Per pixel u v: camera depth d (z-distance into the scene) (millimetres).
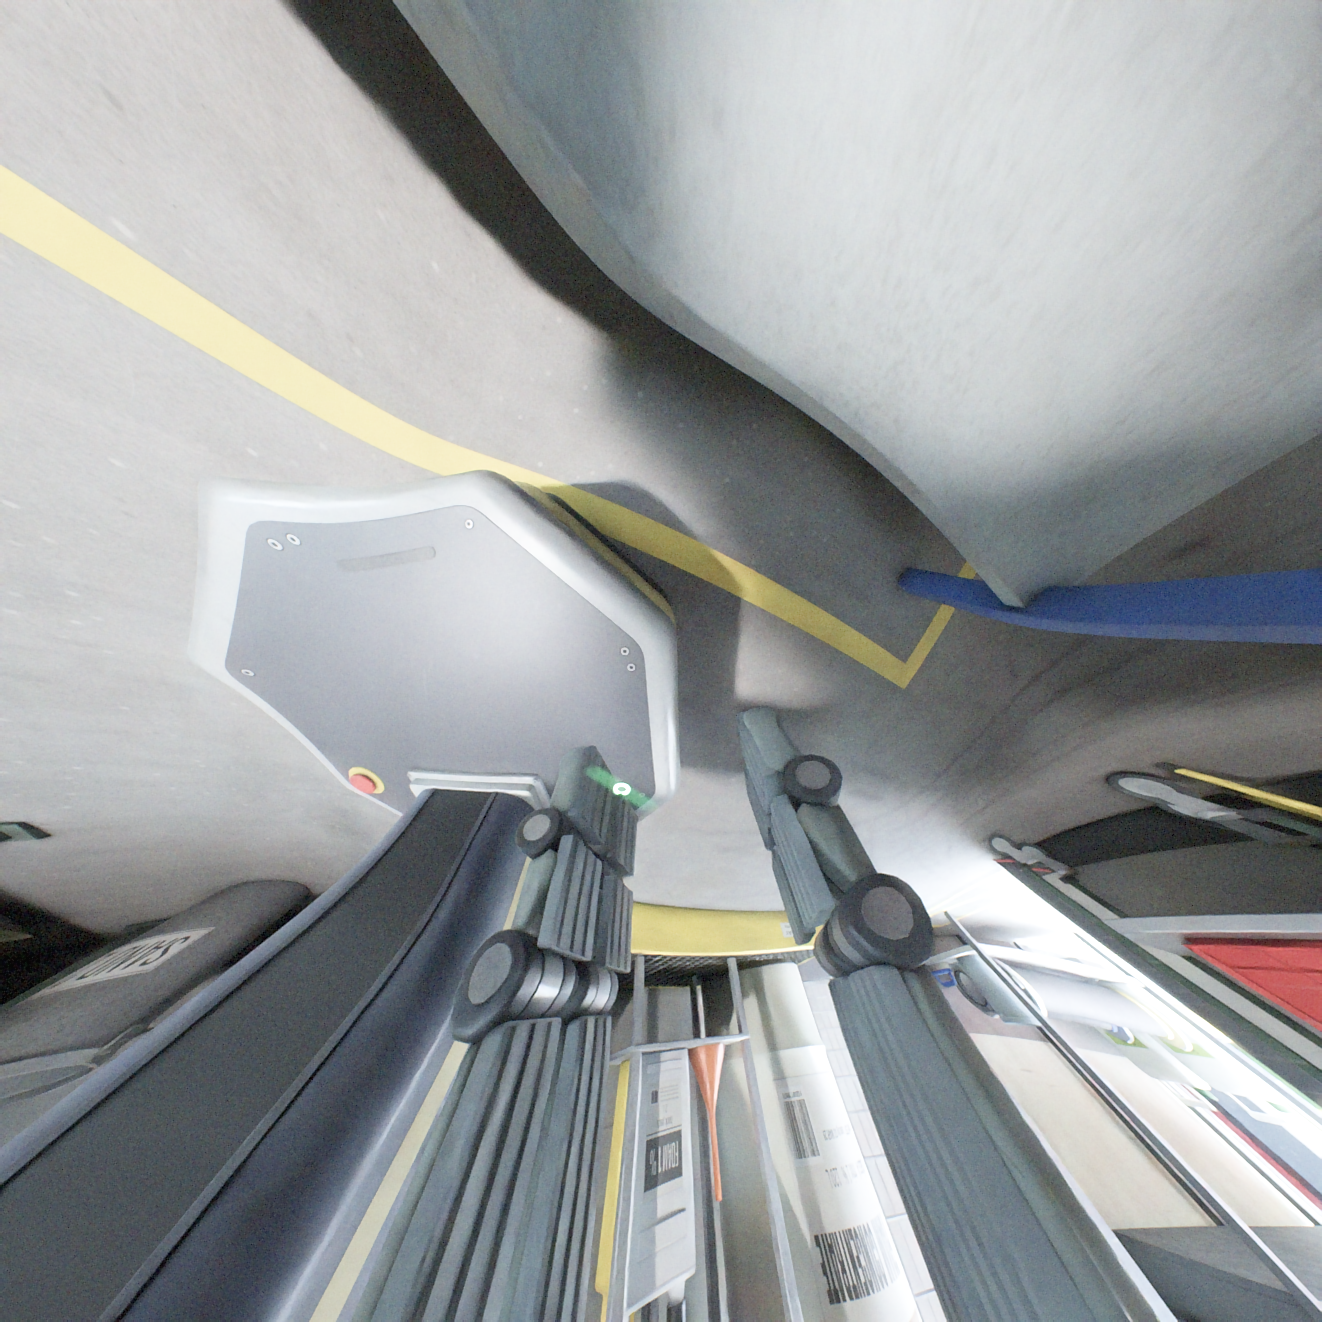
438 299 277
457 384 306
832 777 64
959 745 727
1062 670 634
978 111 132
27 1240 105
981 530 217
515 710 257
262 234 267
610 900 75
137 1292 95
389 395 306
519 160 132
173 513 354
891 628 530
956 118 131
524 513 191
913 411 173
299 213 262
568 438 356
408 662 226
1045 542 226
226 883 773
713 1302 622
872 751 681
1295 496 474
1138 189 148
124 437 325
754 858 854
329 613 198
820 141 127
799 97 124
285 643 207
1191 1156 1703
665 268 135
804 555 458
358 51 239
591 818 80
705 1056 671
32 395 314
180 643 432
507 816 257
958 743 722
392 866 186
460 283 274
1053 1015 1728
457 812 247
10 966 790
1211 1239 1313
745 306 143
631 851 102
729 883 923
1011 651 586
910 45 124
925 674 589
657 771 303
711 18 117
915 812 865
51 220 272
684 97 121
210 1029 130
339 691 232
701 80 120
